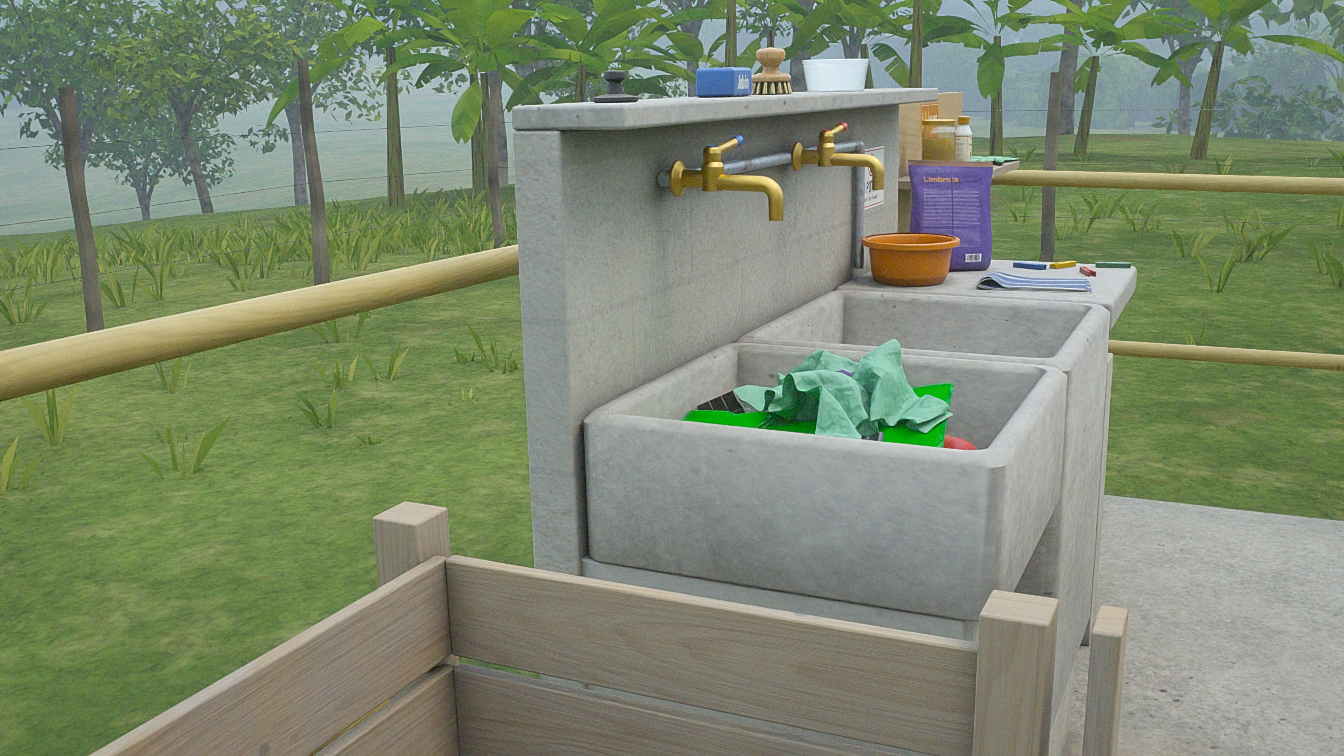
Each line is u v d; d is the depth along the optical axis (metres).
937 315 2.388
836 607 1.501
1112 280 2.537
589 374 1.625
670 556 1.580
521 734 1.354
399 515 1.352
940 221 2.663
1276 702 2.572
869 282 2.568
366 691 1.240
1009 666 1.072
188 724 1.024
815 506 1.477
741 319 2.090
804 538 1.493
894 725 1.156
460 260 1.676
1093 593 2.839
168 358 1.232
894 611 1.469
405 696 1.313
